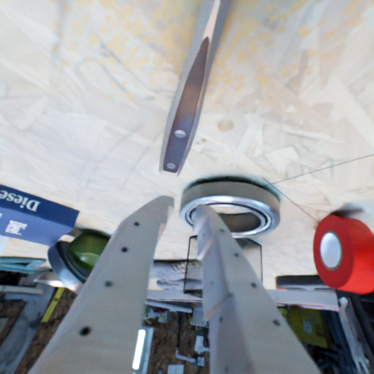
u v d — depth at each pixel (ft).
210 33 0.344
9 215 1.005
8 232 1.237
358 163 0.595
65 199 1.012
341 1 0.341
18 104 0.570
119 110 0.542
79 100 0.533
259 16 0.354
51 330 9.169
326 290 1.576
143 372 10.903
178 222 1.079
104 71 0.462
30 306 8.828
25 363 8.655
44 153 0.732
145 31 0.390
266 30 0.368
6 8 0.407
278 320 0.204
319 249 0.862
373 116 0.478
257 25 0.362
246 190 0.678
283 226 0.968
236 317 0.196
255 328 0.190
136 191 0.870
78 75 0.478
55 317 9.332
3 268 2.505
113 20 0.384
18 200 0.971
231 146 0.597
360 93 0.440
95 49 0.427
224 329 0.208
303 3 0.340
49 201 1.036
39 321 8.871
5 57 0.474
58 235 1.184
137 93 0.496
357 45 0.379
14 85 0.525
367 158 0.577
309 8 0.345
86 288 0.171
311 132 0.528
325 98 0.453
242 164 0.654
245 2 0.342
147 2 0.357
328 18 0.353
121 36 0.400
